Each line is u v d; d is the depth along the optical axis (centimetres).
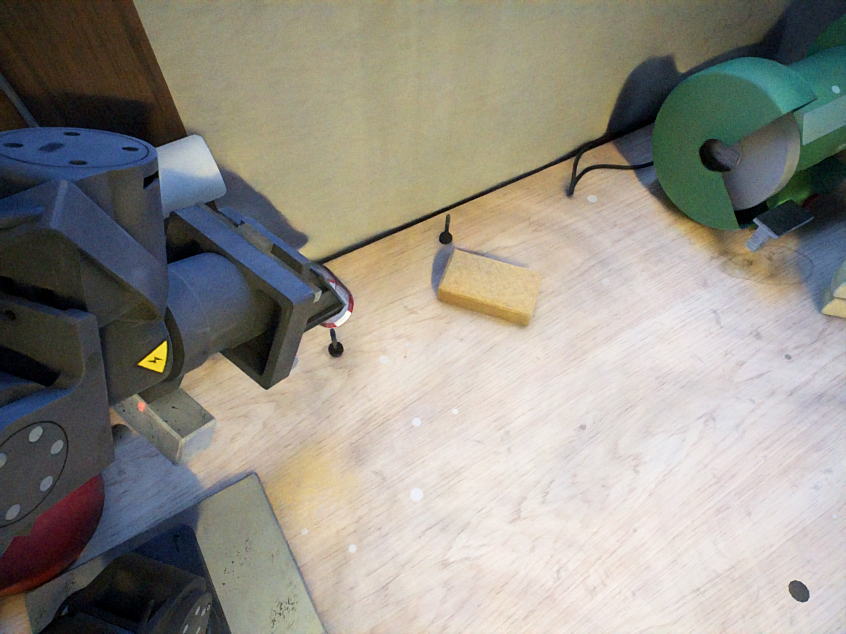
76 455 21.7
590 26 66.0
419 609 50.3
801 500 56.4
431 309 67.5
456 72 60.5
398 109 60.3
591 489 56.4
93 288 21.5
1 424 18.1
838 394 62.7
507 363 63.8
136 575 37.7
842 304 66.4
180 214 32.4
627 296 69.2
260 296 31.7
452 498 55.6
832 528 55.0
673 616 50.6
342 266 70.7
